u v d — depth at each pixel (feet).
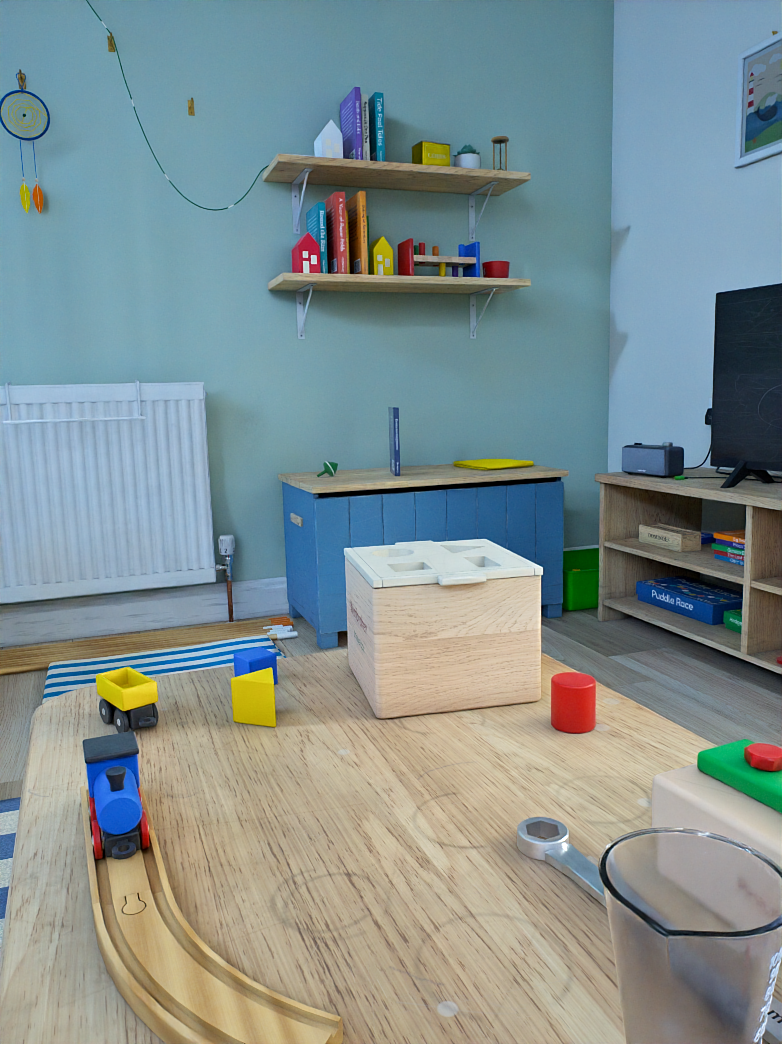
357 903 1.443
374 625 2.217
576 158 9.195
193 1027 1.129
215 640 7.596
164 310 7.902
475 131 8.744
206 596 8.364
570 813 1.730
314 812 1.763
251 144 7.974
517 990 1.222
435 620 2.243
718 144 7.795
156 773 1.968
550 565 8.123
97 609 8.011
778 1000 1.188
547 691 2.435
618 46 9.089
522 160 8.974
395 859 1.576
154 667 6.859
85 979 1.271
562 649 7.229
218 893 1.483
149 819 1.675
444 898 1.450
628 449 7.656
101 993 1.240
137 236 7.731
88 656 7.222
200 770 1.978
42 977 1.278
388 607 2.208
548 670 2.618
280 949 1.328
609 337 9.653
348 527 7.338
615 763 1.955
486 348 9.126
